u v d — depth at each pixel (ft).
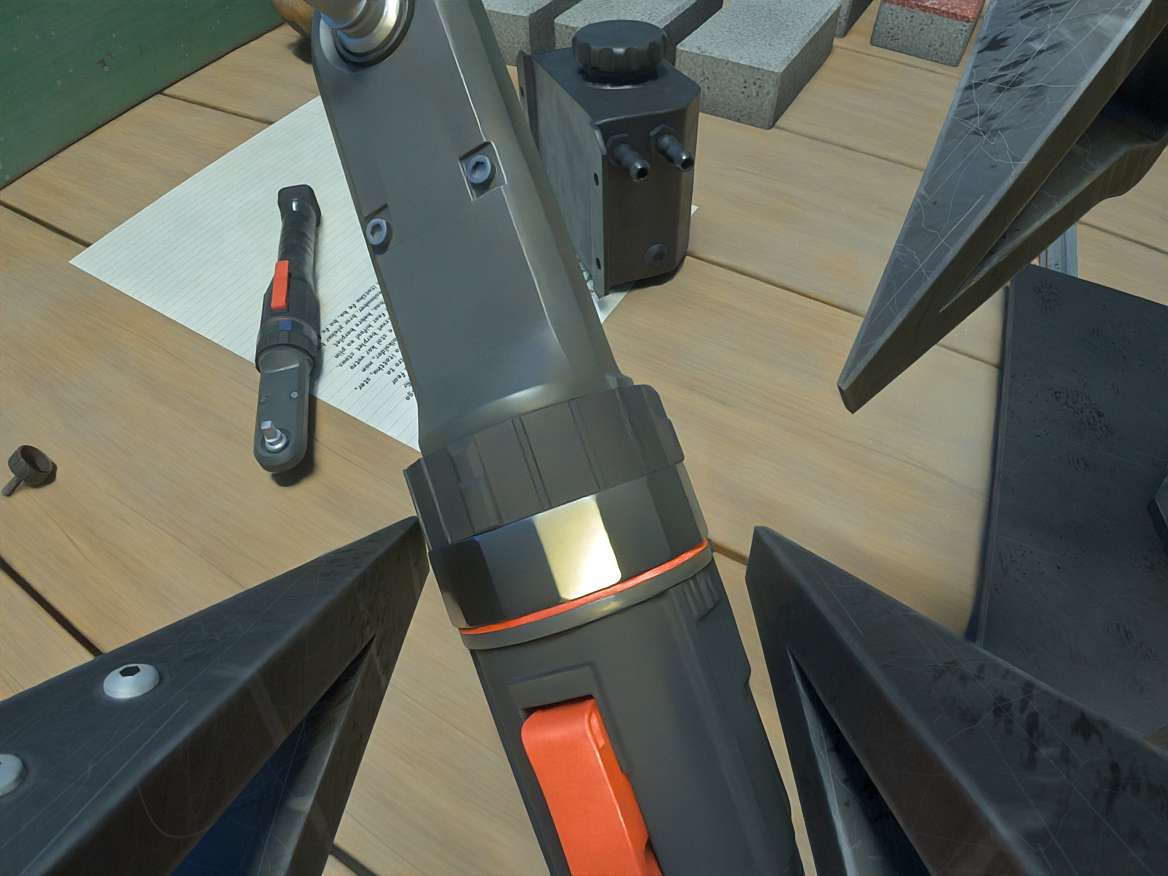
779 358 1.436
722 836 0.251
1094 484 1.130
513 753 0.278
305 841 0.217
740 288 1.570
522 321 0.289
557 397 0.269
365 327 1.506
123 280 1.636
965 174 0.268
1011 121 0.256
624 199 1.370
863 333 0.295
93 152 2.051
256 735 0.186
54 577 1.148
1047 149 0.254
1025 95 0.252
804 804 0.243
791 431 1.320
